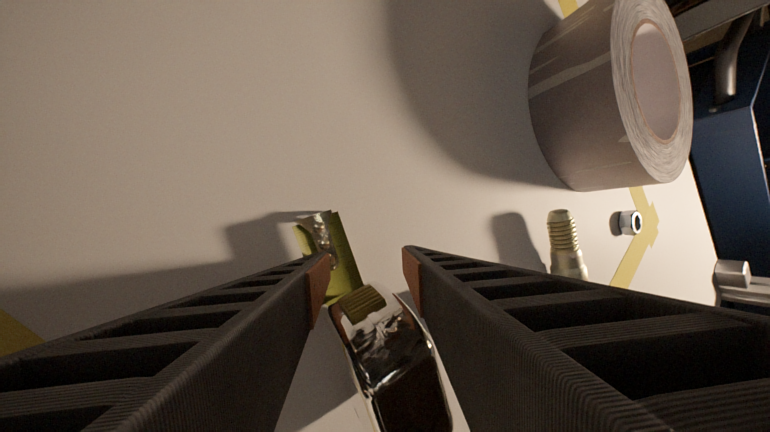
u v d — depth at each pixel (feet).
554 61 0.538
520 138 0.571
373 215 0.397
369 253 0.391
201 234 0.294
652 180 0.529
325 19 0.372
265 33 0.333
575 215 0.666
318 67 0.364
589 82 0.479
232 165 0.311
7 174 0.230
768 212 1.406
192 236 0.291
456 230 0.474
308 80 0.357
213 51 0.306
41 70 0.241
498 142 0.537
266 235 0.326
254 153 0.323
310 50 0.360
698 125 1.385
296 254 0.342
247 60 0.323
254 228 0.320
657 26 0.556
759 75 1.392
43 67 0.242
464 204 0.486
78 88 0.252
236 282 0.183
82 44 0.255
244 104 0.319
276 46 0.339
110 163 0.261
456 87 0.487
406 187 0.427
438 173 0.459
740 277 1.148
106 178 0.259
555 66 0.534
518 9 0.583
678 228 1.013
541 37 0.617
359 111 0.392
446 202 0.466
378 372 0.211
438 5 0.473
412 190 0.432
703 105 1.458
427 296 0.206
